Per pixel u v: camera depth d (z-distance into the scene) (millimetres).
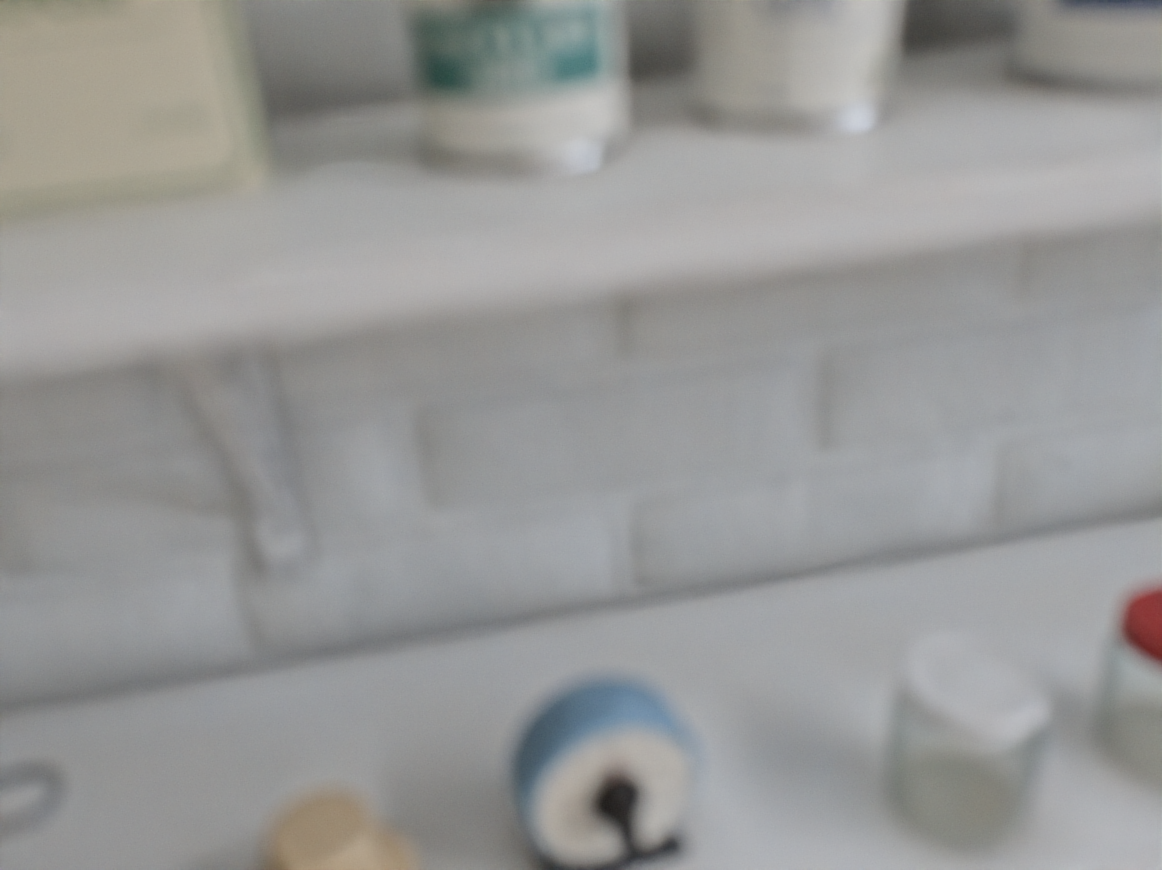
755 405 613
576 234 321
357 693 601
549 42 366
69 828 529
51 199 378
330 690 605
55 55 360
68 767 567
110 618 601
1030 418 654
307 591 615
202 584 602
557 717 452
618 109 403
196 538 588
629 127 433
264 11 481
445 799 527
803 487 643
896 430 637
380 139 449
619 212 330
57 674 610
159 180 383
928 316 611
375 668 619
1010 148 361
